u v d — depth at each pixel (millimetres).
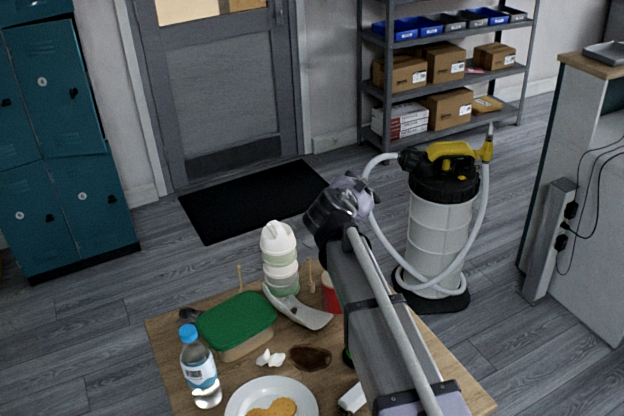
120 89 2589
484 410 989
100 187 2284
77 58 1840
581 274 2018
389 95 2932
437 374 551
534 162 3185
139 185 2935
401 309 633
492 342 2045
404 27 2921
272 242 1166
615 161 1752
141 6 2417
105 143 2187
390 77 2867
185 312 1201
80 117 1987
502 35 3609
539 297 2207
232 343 1084
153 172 2921
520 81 3956
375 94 3042
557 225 1950
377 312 631
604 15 4018
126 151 2787
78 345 2110
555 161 1976
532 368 1925
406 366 525
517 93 3947
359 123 3332
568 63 1764
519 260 2357
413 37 2830
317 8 2858
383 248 2562
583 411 1748
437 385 528
